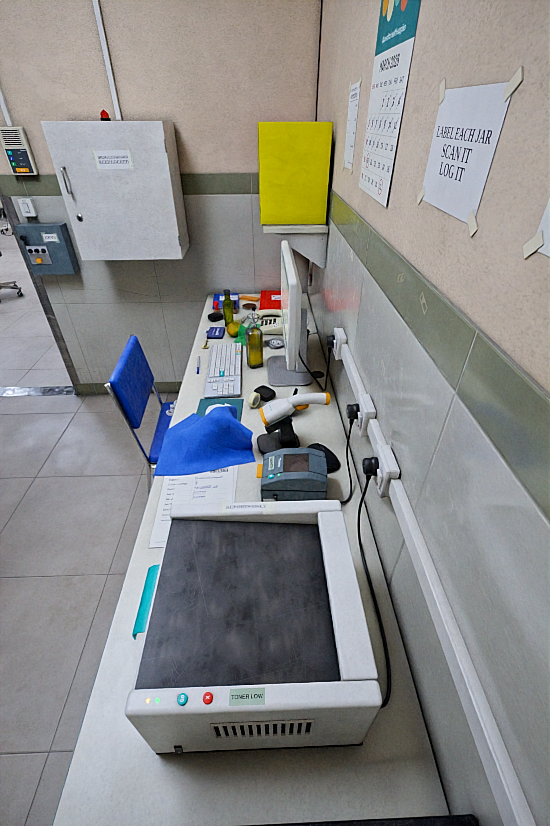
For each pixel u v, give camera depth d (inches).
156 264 89.20
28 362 125.65
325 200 60.06
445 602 23.22
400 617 31.87
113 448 92.50
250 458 47.99
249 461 47.59
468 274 20.59
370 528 39.78
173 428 52.70
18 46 66.35
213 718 20.99
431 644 25.83
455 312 21.61
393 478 31.30
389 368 33.28
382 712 27.41
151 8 64.10
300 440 50.77
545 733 15.20
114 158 67.57
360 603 24.89
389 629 31.88
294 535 30.73
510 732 17.44
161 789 24.27
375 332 37.22
